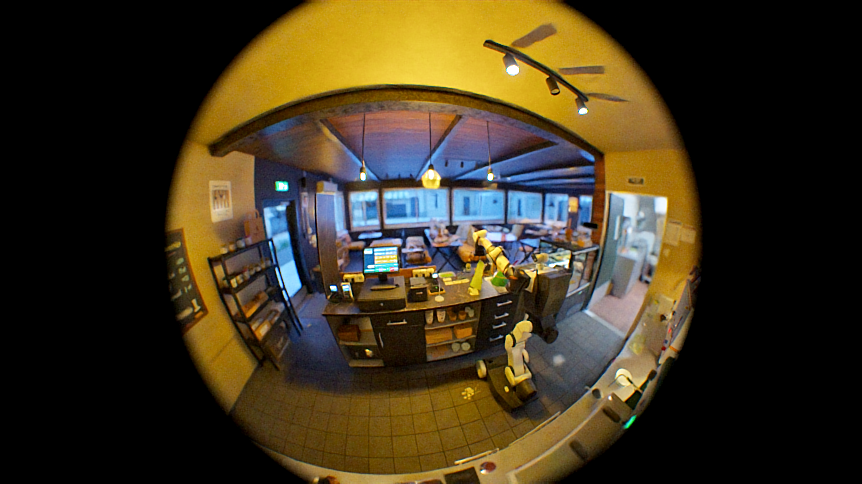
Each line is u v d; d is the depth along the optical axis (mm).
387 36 394
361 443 602
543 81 635
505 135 1748
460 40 443
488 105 1038
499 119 1168
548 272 892
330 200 1406
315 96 732
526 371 1069
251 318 916
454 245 3857
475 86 866
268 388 742
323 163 2494
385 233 6150
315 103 765
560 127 1207
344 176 4091
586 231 4939
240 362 666
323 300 2696
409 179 5863
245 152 984
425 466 473
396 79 779
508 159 2577
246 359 772
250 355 859
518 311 1695
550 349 1494
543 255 971
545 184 5734
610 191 1458
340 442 554
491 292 1475
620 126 680
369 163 3105
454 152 2684
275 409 569
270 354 1089
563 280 787
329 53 400
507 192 6807
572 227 5727
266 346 1059
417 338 1375
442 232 5281
